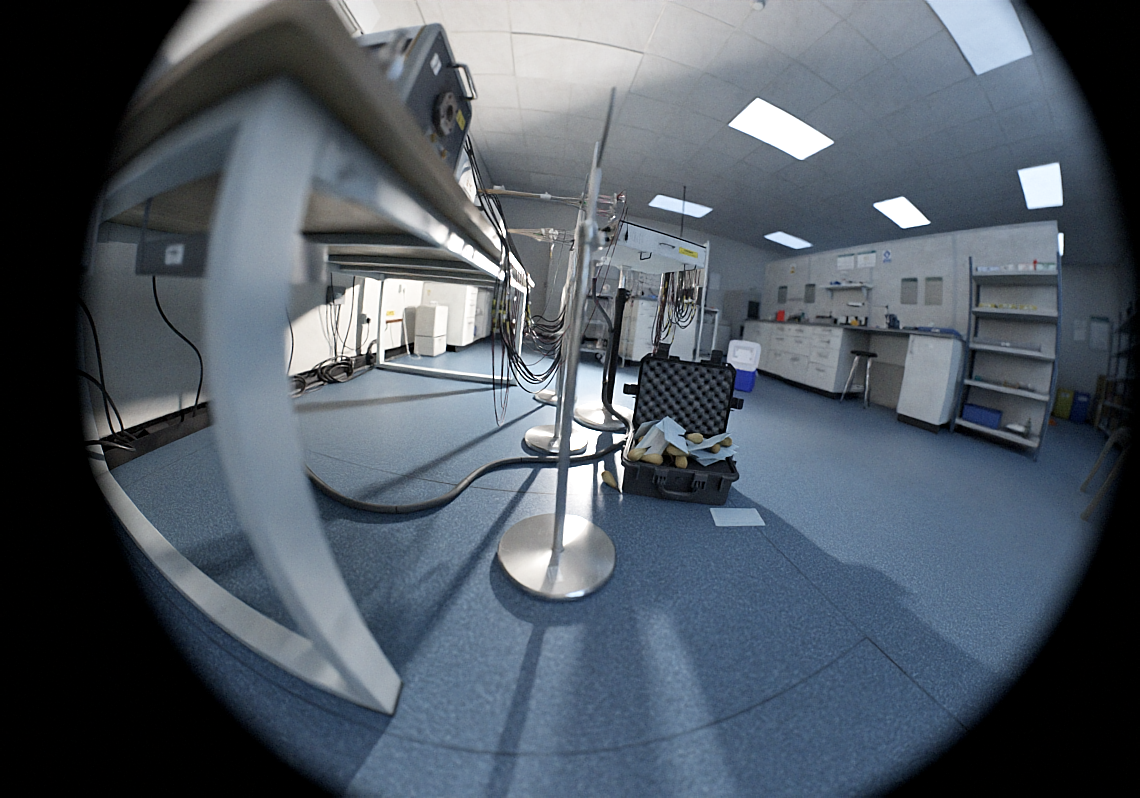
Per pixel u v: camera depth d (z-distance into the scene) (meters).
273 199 0.111
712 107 2.448
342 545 0.411
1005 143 0.817
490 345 3.986
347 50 0.090
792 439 1.515
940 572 0.336
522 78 2.255
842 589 0.427
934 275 1.908
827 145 2.434
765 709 0.197
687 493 0.869
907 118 1.466
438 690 0.203
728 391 1.144
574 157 3.993
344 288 1.506
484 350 3.496
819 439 1.508
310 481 0.553
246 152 0.077
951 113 1.061
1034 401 0.763
